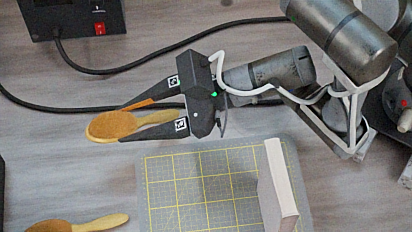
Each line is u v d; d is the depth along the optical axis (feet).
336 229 3.780
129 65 4.304
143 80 4.286
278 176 3.256
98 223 3.758
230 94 3.464
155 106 4.157
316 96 3.536
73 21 4.240
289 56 3.394
